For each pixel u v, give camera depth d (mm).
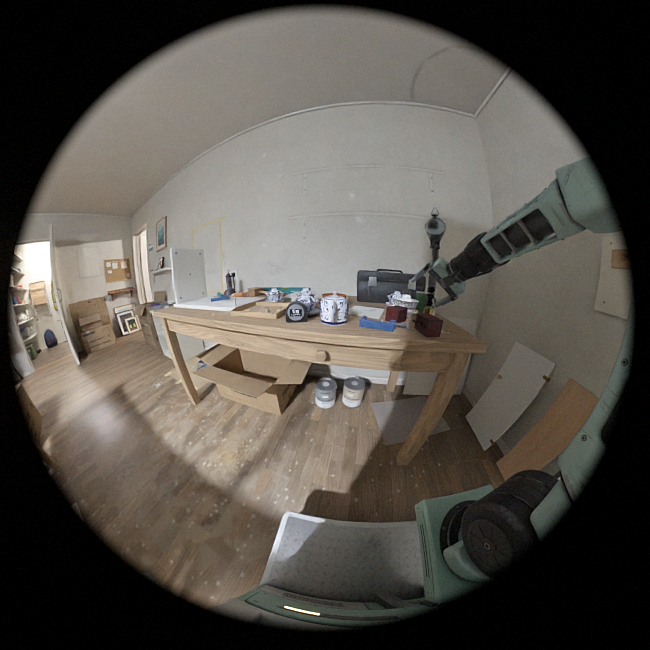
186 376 839
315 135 804
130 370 1038
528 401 363
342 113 687
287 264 1177
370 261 1031
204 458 544
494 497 59
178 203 1262
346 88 492
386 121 645
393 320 456
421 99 448
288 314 490
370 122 677
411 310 561
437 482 429
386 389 1185
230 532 250
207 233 1273
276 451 679
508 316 635
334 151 829
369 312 633
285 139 854
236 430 773
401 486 462
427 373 1050
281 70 327
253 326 472
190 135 694
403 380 1202
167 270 1574
